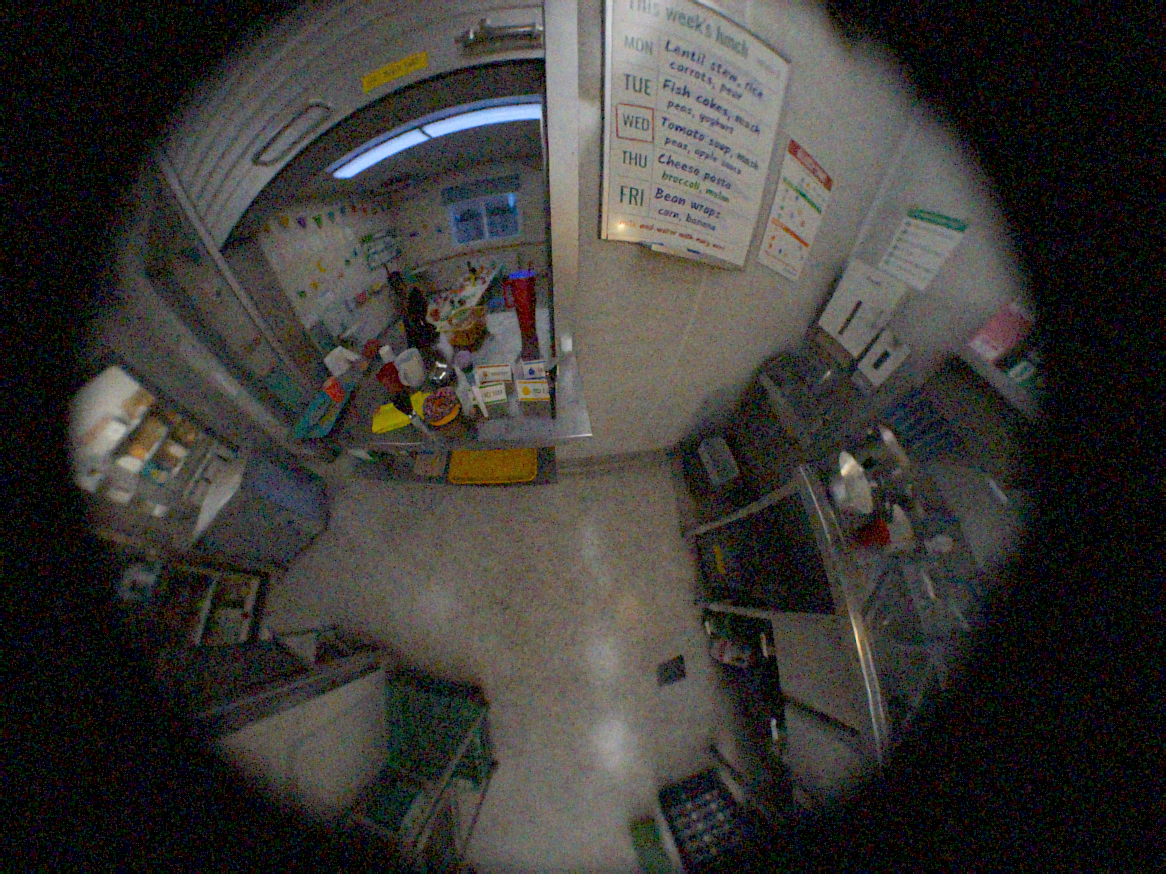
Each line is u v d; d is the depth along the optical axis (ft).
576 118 0.494
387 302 9.224
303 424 1.464
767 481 2.999
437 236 9.512
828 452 1.113
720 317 1.849
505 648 2.044
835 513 0.719
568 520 3.744
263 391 1.882
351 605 1.881
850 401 1.187
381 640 1.596
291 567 1.768
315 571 2.037
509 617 2.480
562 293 1.563
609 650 2.002
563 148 0.673
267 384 1.951
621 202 1.041
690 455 4.492
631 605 2.566
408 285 9.634
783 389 2.356
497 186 7.626
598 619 2.447
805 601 0.702
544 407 1.651
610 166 0.815
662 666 1.601
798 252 0.968
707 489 3.401
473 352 2.166
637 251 1.389
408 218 7.900
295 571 1.761
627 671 1.653
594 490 4.126
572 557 3.271
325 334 3.902
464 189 7.364
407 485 4.077
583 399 1.696
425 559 3.044
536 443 1.516
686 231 1.160
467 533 3.516
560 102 0.401
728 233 1.081
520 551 3.347
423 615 2.243
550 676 1.684
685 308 1.802
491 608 2.570
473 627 2.266
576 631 2.312
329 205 2.954
